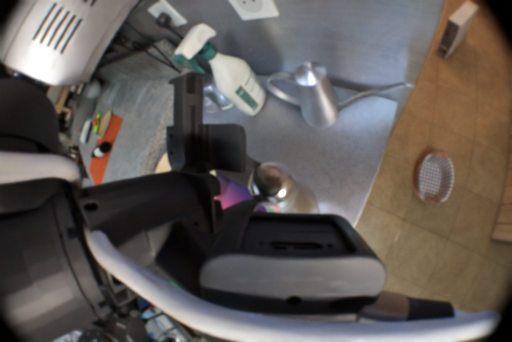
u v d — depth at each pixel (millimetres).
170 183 86
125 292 58
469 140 719
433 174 820
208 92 445
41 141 50
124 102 1008
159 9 319
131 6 330
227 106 517
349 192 338
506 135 555
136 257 57
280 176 146
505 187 531
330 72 364
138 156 747
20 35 157
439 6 105
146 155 576
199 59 560
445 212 754
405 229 865
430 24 135
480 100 677
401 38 185
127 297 57
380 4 155
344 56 293
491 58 599
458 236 680
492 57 593
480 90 675
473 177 682
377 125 331
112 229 53
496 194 573
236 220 54
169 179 88
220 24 343
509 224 430
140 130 789
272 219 59
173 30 373
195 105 103
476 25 642
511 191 472
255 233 50
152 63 633
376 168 320
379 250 917
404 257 831
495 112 608
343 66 323
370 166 326
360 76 324
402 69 239
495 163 599
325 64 345
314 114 349
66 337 876
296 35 298
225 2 269
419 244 802
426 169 848
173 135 114
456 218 709
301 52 343
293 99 407
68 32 244
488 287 476
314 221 57
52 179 51
